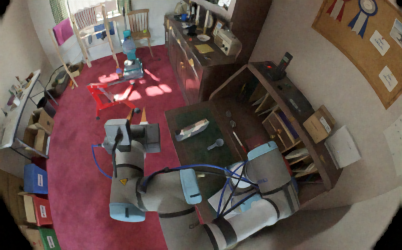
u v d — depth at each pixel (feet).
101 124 4.484
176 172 0.627
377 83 0.698
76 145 3.654
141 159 0.756
